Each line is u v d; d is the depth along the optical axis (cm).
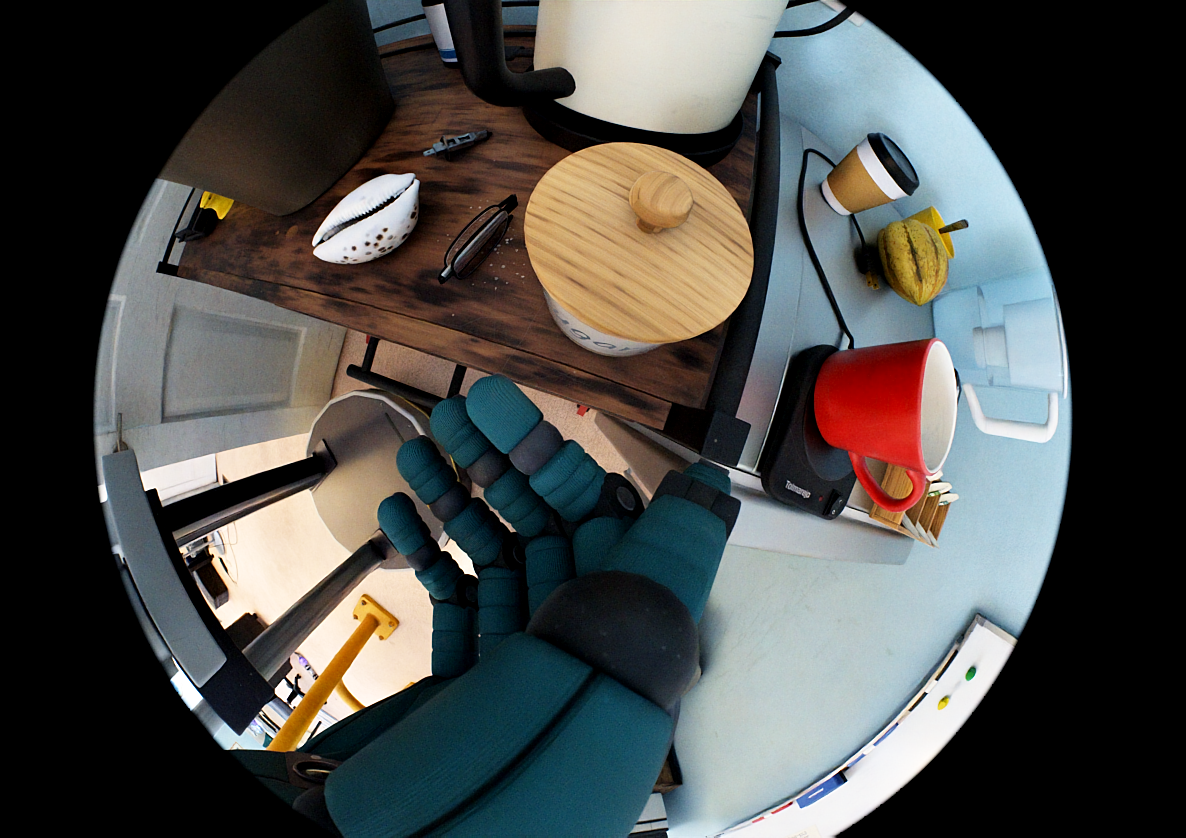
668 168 9.2
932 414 11.2
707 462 7.7
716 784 34.5
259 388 57.2
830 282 19.5
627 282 9.6
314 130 8.2
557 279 9.5
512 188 16.0
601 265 9.5
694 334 9.9
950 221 12.7
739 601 80.4
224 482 96.1
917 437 8.9
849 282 19.6
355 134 11.8
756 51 5.4
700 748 51.7
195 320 26.1
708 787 35.3
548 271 9.4
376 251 13.5
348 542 78.6
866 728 15.7
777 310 19.5
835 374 15.8
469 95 14.6
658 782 44.2
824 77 9.6
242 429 51.9
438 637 6.8
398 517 7.3
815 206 18.8
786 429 18.7
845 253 19.3
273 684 73.2
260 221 14.0
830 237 19.1
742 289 9.8
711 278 9.7
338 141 11.0
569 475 6.8
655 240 9.5
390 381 23.1
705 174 9.2
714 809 25.6
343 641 109.2
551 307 13.9
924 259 12.3
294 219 14.6
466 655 6.7
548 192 9.1
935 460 9.8
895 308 20.1
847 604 42.4
